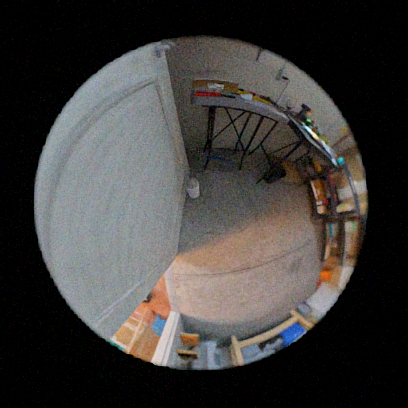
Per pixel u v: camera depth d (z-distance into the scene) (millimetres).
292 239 745
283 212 832
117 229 152
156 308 566
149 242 305
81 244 57
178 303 609
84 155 54
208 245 780
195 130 768
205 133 813
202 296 641
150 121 180
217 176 936
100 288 62
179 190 659
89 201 81
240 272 702
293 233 762
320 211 605
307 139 189
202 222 830
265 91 249
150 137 212
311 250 661
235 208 855
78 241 52
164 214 442
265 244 759
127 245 183
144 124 164
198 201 876
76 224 54
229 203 868
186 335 294
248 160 992
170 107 226
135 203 218
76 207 55
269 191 894
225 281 684
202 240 792
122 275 140
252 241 775
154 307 569
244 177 934
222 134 818
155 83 99
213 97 224
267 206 854
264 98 259
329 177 408
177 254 761
